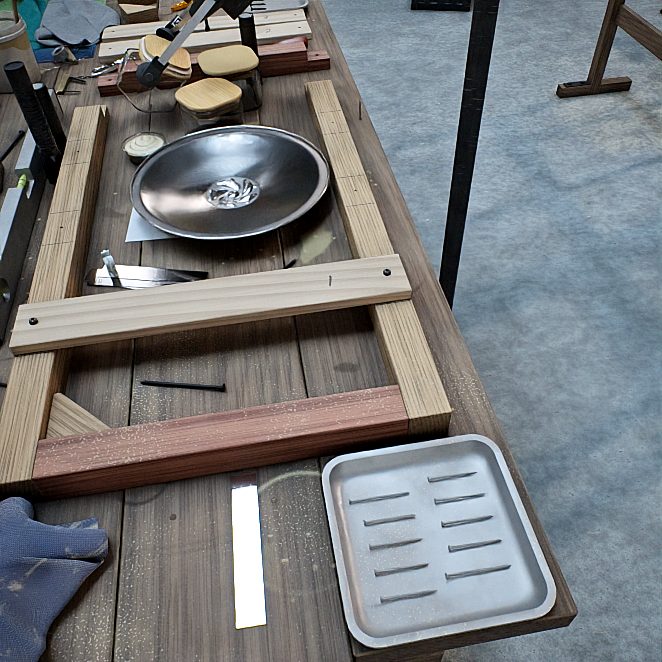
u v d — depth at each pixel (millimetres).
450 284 1364
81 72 1290
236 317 709
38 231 923
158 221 862
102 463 596
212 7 965
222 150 1005
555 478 1444
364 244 807
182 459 605
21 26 1186
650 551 1320
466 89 1040
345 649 518
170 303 722
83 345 763
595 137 2451
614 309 1808
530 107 2631
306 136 1084
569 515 1381
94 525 600
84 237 878
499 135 2486
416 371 660
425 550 571
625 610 1240
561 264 1949
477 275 1927
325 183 913
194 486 626
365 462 622
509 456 637
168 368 733
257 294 727
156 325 698
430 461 631
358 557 568
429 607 536
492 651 1197
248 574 562
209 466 622
